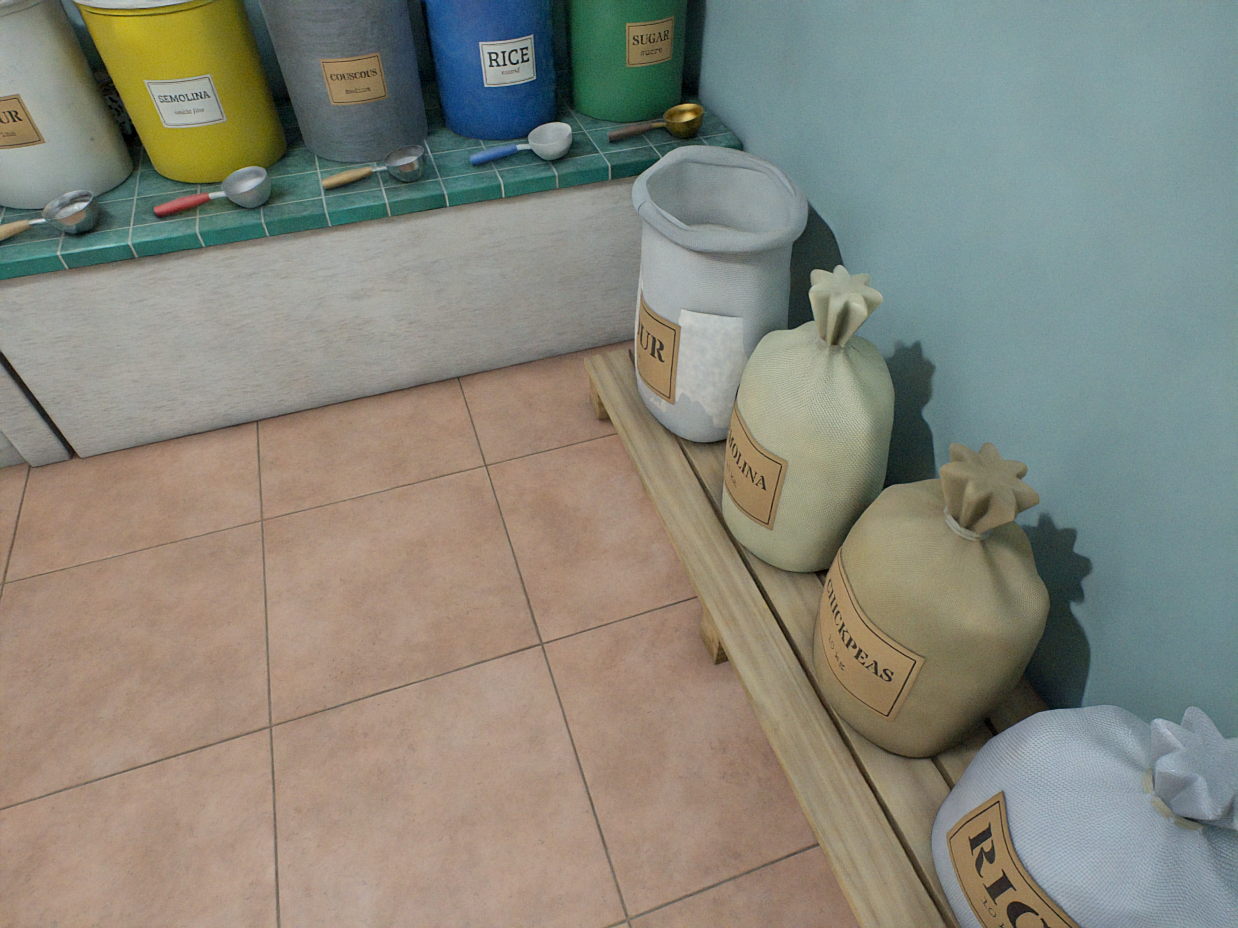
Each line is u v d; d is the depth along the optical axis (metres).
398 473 1.477
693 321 1.197
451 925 0.965
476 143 1.485
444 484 1.459
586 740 1.124
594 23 1.427
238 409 1.538
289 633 1.243
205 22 1.222
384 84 1.354
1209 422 0.749
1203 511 0.778
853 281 0.962
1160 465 0.811
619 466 1.491
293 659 1.212
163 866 1.012
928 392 1.145
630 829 1.042
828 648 0.979
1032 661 1.073
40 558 1.343
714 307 1.178
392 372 1.597
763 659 1.090
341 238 1.367
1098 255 0.820
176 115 1.284
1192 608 0.816
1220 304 0.713
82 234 1.260
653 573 1.322
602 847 1.027
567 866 1.011
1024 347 0.947
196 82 1.259
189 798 1.070
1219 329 0.719
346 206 1.323
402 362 1.589
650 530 1.385
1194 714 0.641
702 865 1.012
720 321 1.183
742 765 1.100
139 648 1.225
